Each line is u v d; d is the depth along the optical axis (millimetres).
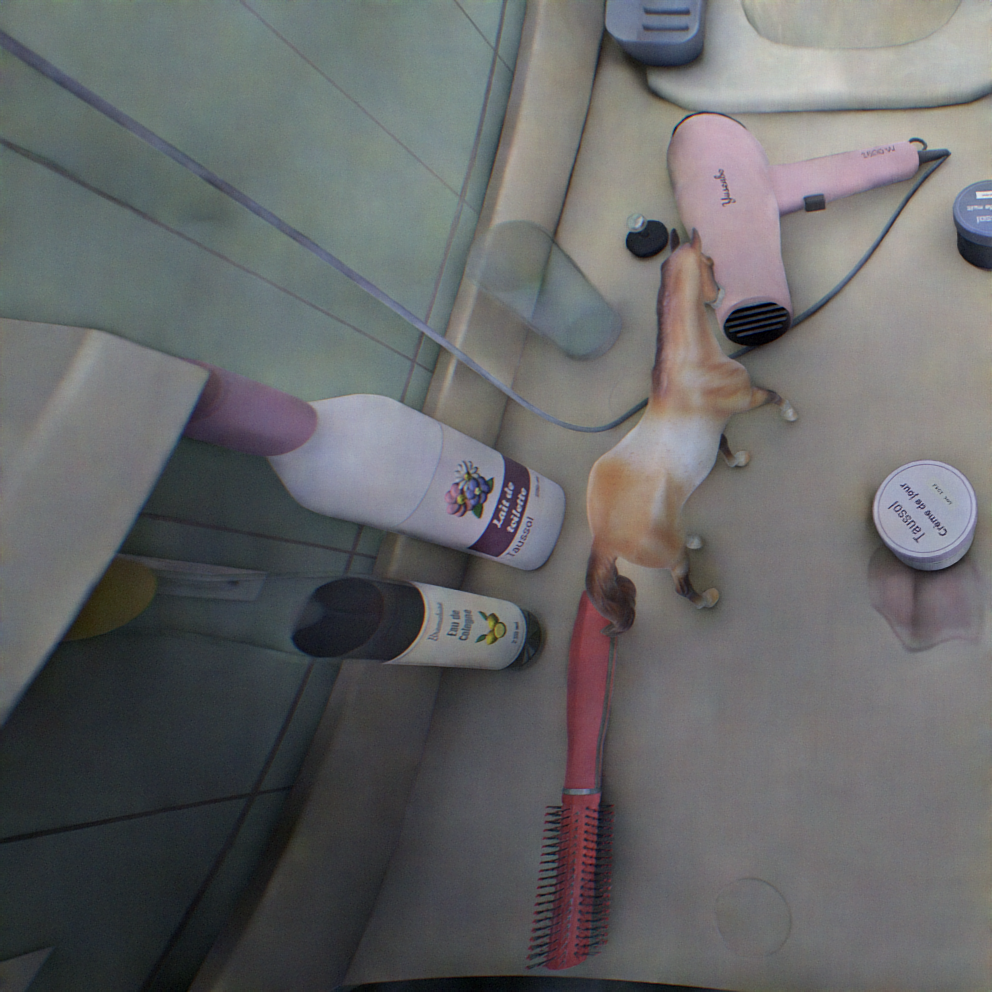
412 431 270
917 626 370
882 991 319
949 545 338
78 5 258
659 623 370
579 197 459
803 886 333
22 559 170
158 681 261
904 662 365
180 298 268
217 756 277
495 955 321
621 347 421
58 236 246
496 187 398
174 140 273
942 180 457
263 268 291
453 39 387
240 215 286
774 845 339
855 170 418
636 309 429
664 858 336
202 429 216
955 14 493
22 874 241
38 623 172
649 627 370
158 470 188
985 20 490
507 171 403
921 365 413
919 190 455
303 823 295
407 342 348
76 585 176
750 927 327
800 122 477
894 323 422
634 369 416
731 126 374
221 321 277
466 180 387
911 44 483
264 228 293
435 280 365
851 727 356
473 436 381
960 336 419
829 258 437
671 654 366
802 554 381
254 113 295
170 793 266
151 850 264
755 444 399
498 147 408
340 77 327
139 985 268
